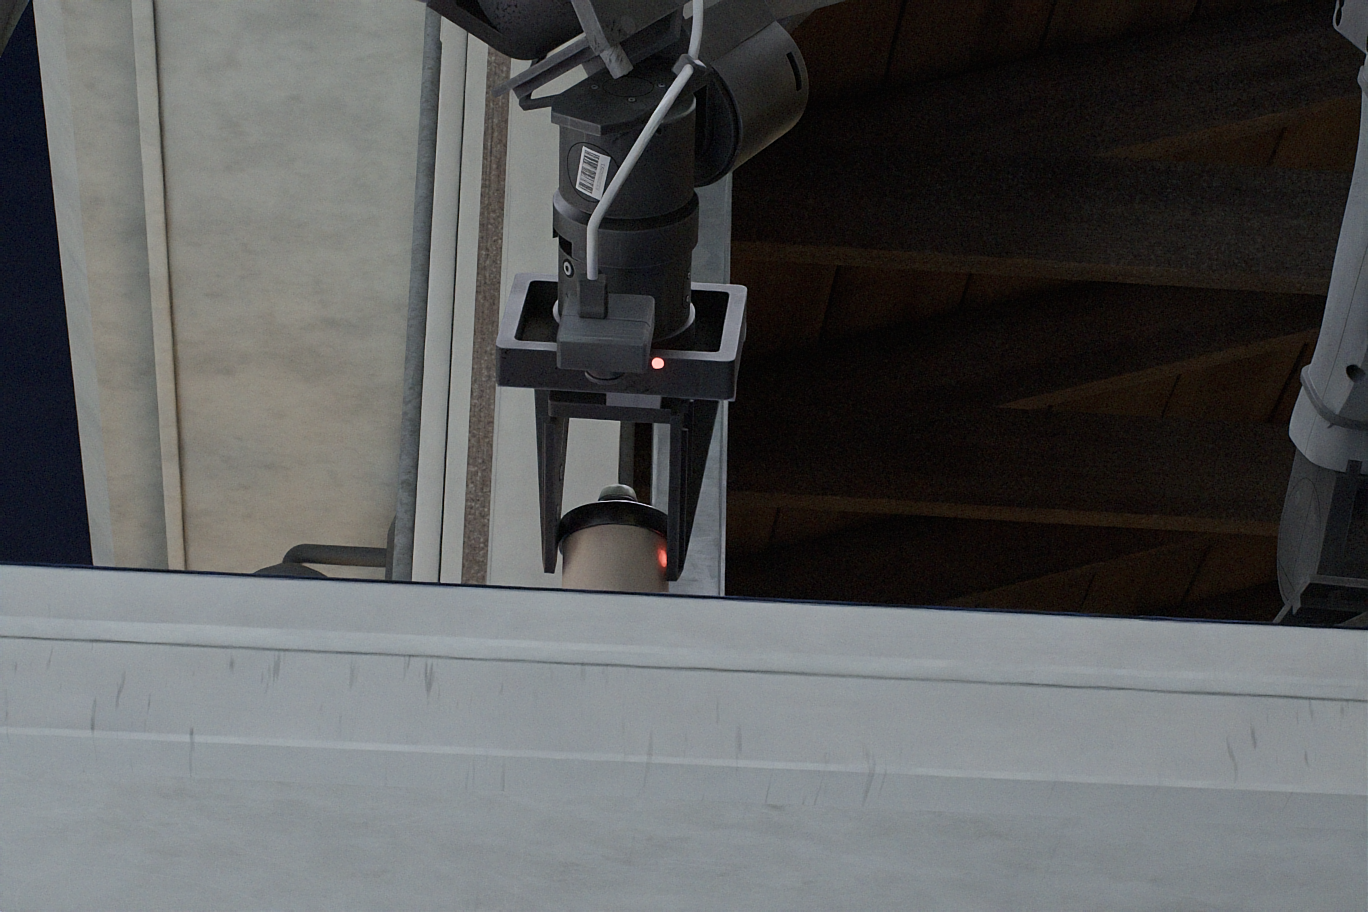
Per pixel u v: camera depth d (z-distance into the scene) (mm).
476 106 3157
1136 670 1211
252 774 1212
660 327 1663
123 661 1198
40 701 1191
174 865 1372
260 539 4621
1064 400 5079
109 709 1191
